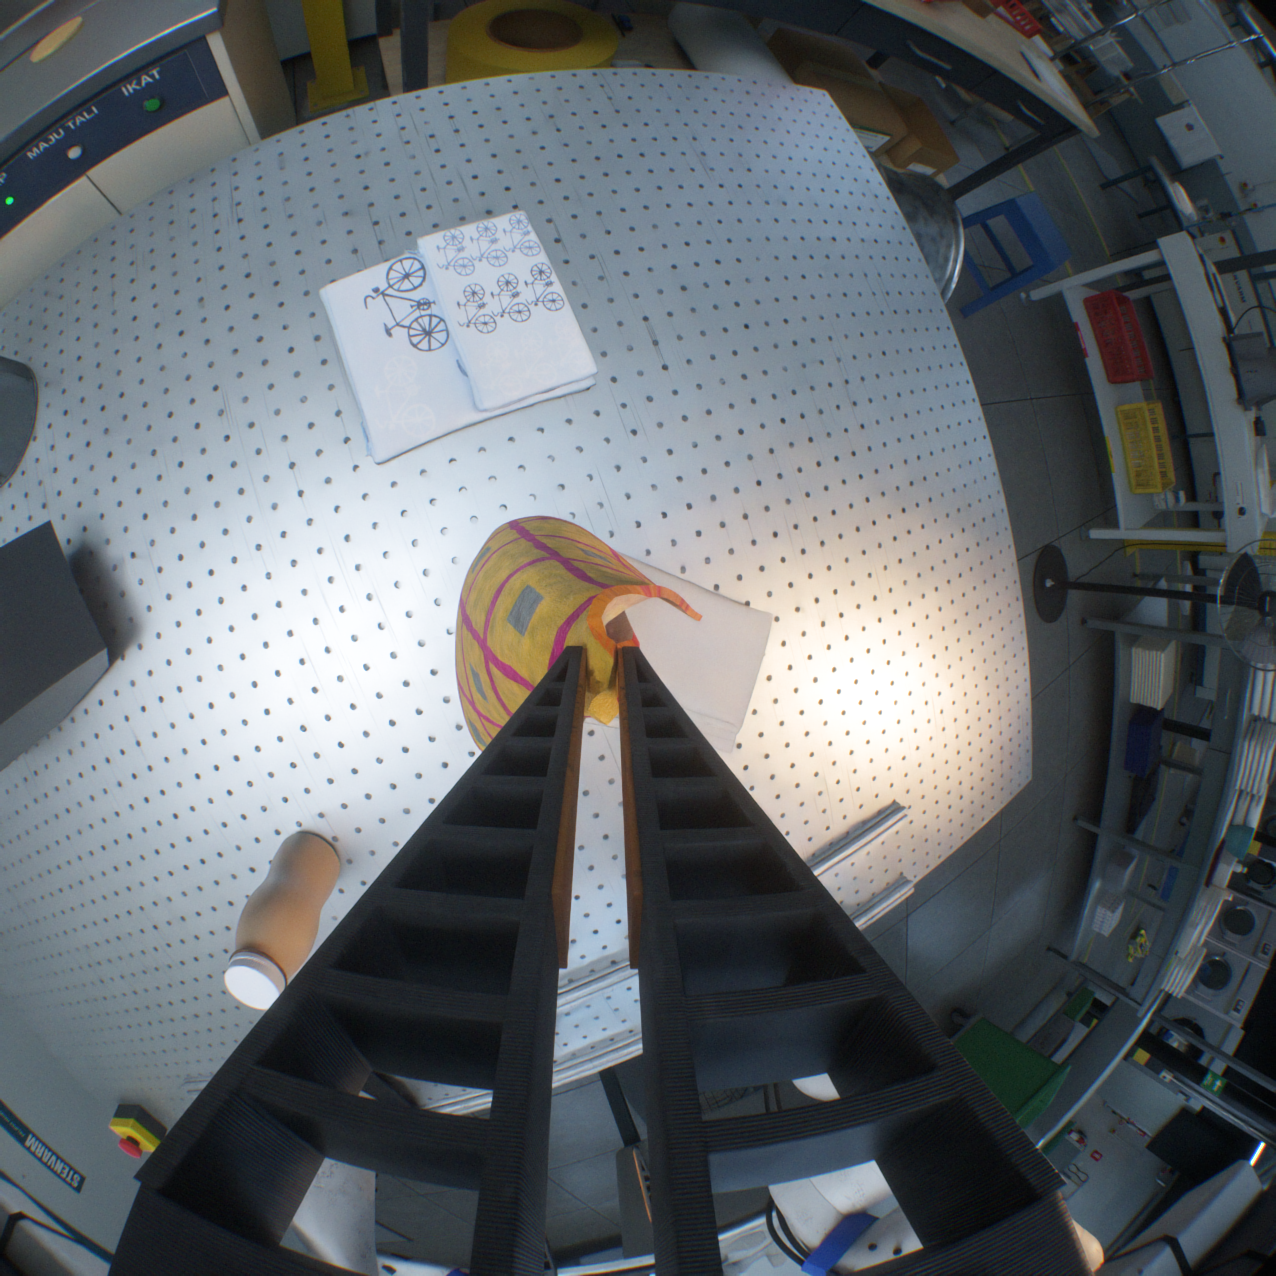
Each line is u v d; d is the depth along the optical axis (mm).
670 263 415
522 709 90
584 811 460
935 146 991
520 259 366
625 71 363
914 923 1709
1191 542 1518
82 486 292
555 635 143
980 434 546
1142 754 1678
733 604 436
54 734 304
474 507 402
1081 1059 1780
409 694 407
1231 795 1132
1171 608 2278
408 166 333
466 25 542
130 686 331
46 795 303
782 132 422
